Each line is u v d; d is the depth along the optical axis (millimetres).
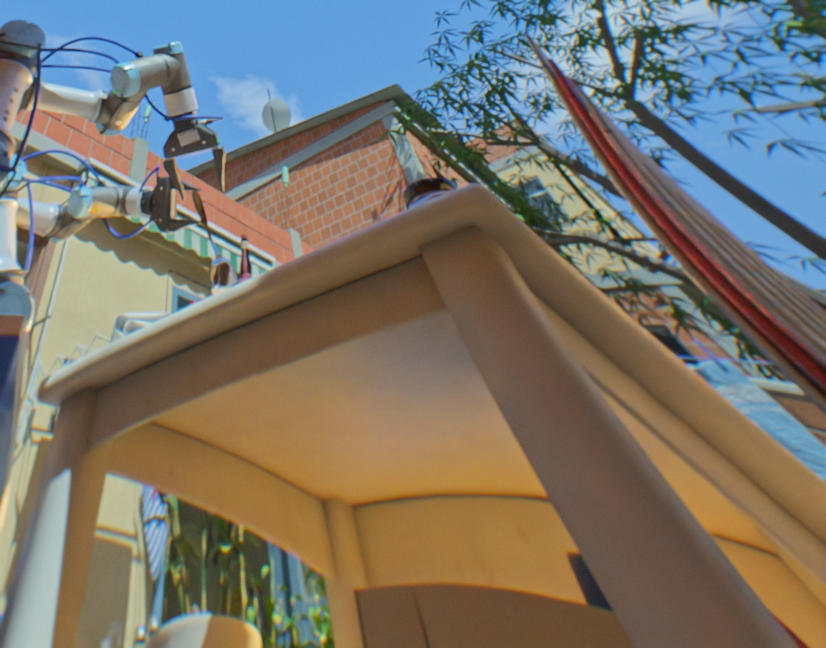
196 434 791
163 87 896
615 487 351
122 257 3403
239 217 4502
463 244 453
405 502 895
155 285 3464
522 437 374
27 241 3095
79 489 628
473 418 721
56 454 655
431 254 467
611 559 347
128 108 865
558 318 534
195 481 769
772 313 461
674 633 335
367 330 482
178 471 755
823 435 4187
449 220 455
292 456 841
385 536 899
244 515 809
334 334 501
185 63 912
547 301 536
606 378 517
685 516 362
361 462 841
